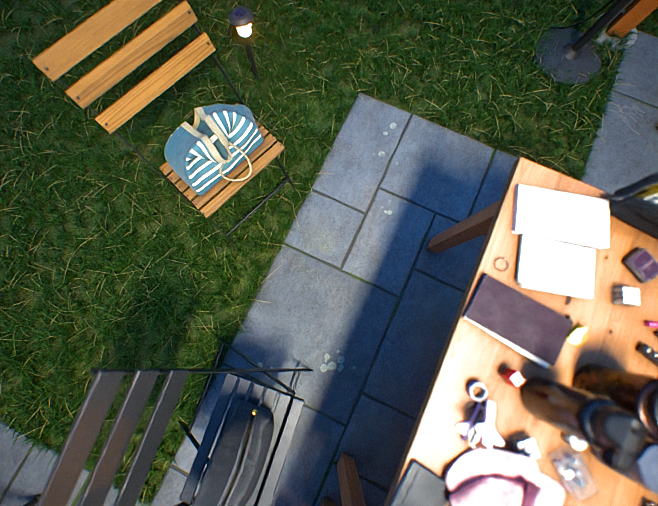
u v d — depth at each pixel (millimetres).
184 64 984
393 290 1496
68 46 805
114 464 704
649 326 737
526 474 634
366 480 1346
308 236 1545
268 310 1478
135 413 723
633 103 1687
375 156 1627
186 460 1356
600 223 777
